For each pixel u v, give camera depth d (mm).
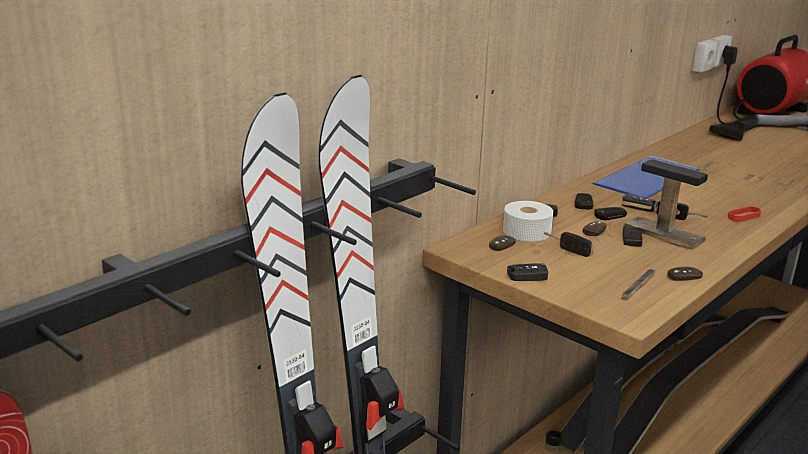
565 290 1603
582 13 1940
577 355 2471
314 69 1387
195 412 1418
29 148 1072
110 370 1265
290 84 1359
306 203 1369
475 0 1641
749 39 2725
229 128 1295
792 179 2176
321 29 1373
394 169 1582
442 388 1898
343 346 1457
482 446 2205
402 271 1726
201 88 1236
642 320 1507
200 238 1317
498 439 2260
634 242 1781
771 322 2862
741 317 2655
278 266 1306
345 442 1756
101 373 1255
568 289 1607
